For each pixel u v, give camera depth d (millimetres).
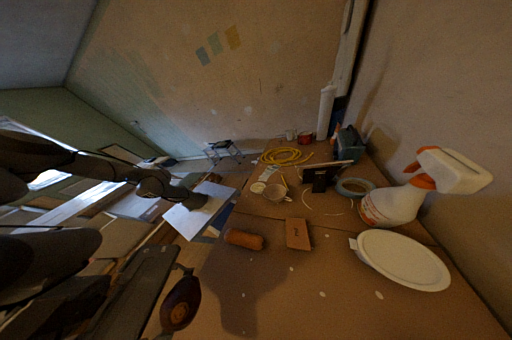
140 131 2661
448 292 195
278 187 454
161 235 1129
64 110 2041
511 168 170
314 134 773
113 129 2567
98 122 2380
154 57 1313
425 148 171
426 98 289
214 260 344
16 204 1703
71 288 164
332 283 241
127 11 1050
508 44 173
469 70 214
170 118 2078
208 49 1143
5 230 1449
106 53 1397
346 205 359
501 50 179
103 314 158
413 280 180
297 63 1079
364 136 584
